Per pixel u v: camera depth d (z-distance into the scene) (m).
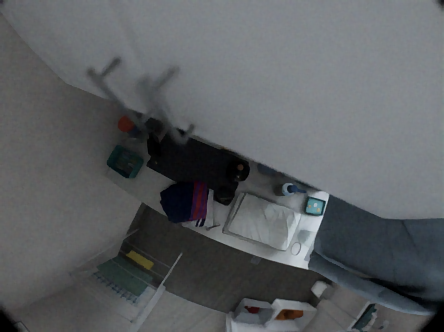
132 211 1.355
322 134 0.124
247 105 0.140
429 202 0.081
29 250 0.284
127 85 0.203
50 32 0.095
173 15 0.071
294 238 0.717
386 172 0.109
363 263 0.255
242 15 0.059
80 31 0.096
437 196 0.063
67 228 0.578
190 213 0.677
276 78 0.094
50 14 0.058
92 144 0.647
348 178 0.168
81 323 0.293
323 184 0.231
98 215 0.860
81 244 0.713
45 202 0.419
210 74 0.120
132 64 0.143
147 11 0.069
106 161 0.799
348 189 0.198
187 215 0.664
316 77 0.077
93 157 0.684
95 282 0.798
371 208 0.216
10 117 0.192
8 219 0.201
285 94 0.105
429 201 0.080
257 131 0.178
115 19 0.079
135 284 0.784
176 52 0.106
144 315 0.722
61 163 0.486
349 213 0.461
